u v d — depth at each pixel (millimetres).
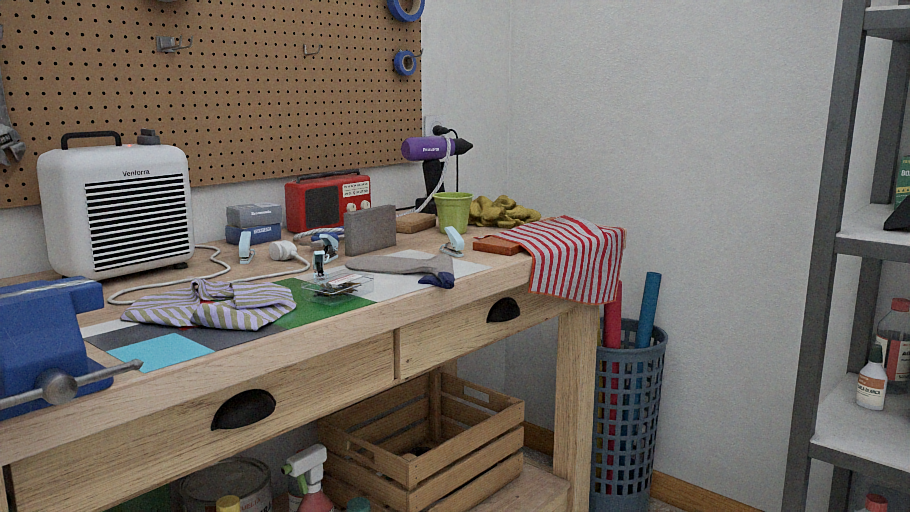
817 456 1358
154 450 913
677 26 1863
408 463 1459
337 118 1730
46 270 1311
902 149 1580
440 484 1544
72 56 1269
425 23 1933
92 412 788
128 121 1358
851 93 1215
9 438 729
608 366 1840
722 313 1915
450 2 1993
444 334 1312
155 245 1235
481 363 2365
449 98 2050
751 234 1828
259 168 1588
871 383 1478
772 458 1894
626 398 2025
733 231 1858
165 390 850
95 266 1160
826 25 1637
